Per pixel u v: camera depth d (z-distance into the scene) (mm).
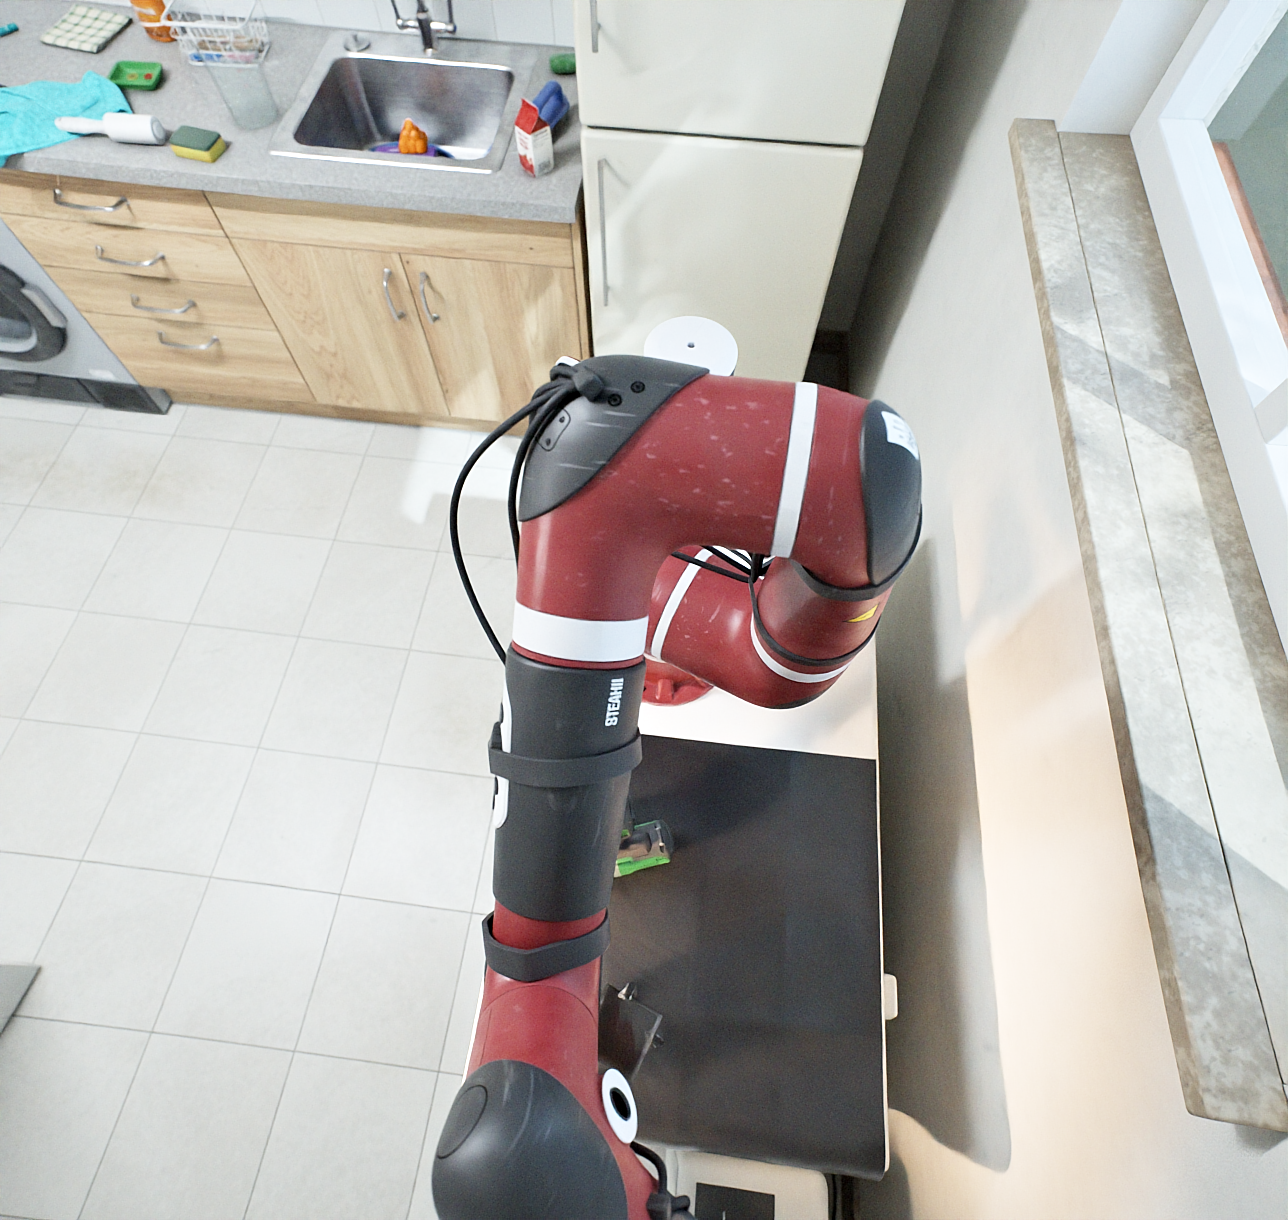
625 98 1369
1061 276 958
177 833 1867
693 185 1498
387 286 1844
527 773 467
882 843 1554
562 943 506
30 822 1879
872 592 475
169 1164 1559
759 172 1458
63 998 1699
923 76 1854
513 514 474
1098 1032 770
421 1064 1639
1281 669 705
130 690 2043
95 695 2036
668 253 1641
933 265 1644
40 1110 1604
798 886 1011
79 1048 1655
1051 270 963
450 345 2039
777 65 1292
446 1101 1608
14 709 2017
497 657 2094
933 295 1620
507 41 1885
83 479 2373
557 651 450
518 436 2446
